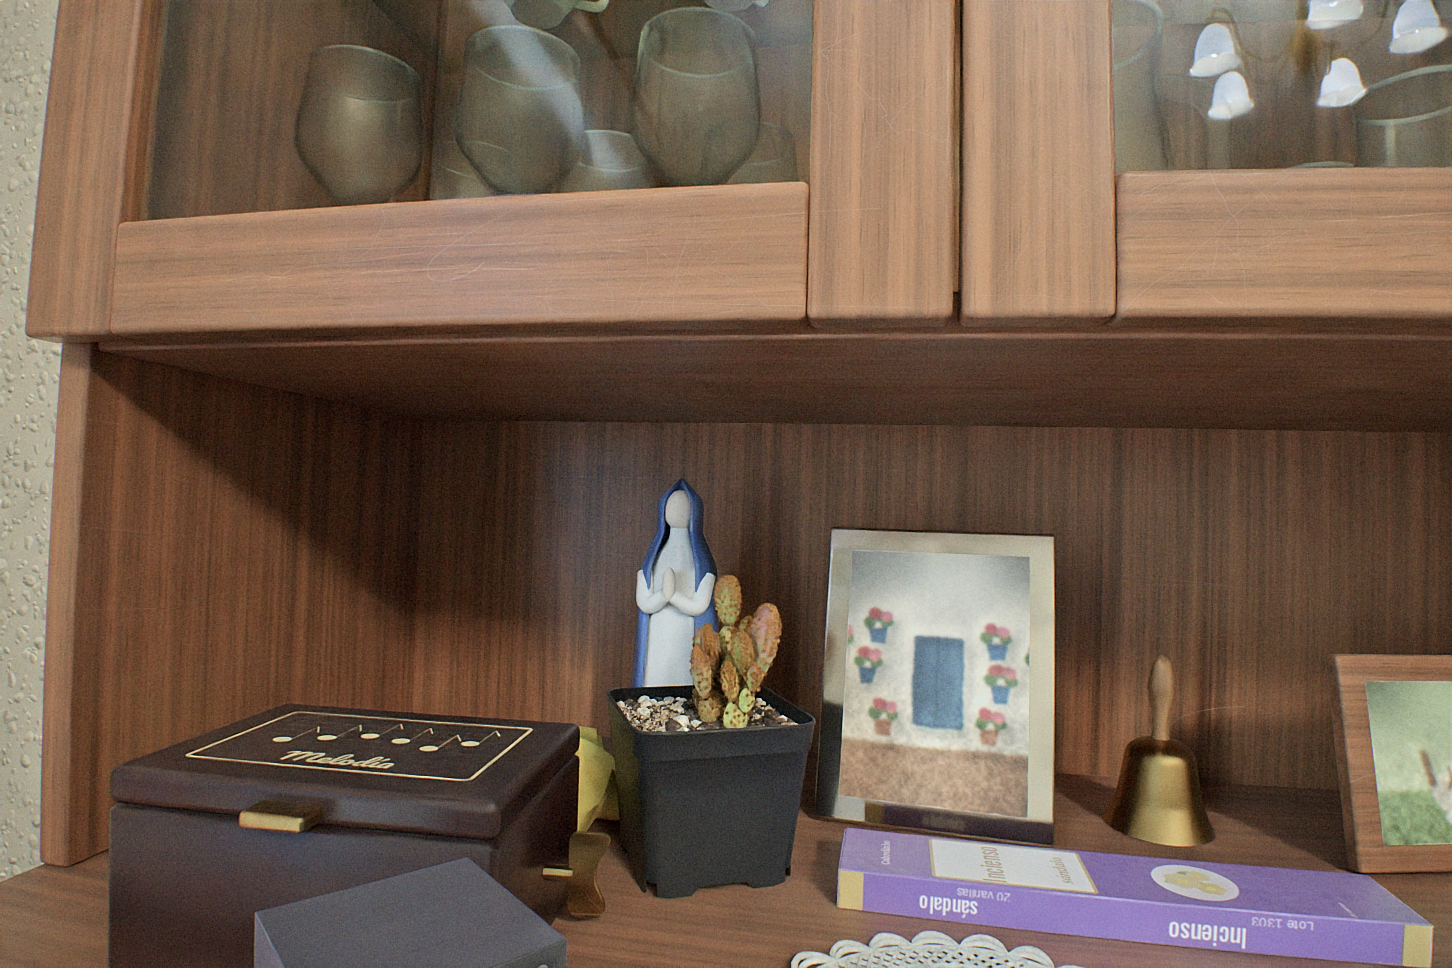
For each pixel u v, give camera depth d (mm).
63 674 349
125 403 374
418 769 288
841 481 575
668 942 313
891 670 452
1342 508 513
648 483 602
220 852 268
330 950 191
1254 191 248
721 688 403
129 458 377
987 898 332
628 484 605
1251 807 474
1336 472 515
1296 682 514
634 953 304
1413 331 259
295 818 254
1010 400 433
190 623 415
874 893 342
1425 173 239
